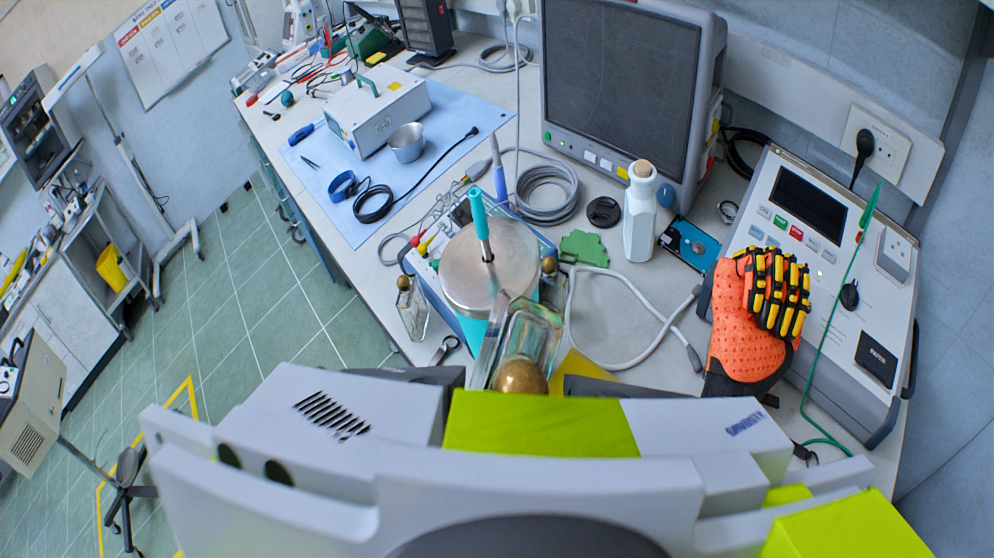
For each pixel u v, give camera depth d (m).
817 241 0.426
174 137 2.366
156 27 1.909
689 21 0.445
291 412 0.071
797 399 0.409
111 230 2.140
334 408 0.074
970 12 0.234
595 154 0.680
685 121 0.521
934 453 0.547
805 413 0.396
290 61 1.519
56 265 1.506
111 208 2.093
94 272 1.958
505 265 0.372
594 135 0.662
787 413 0.404
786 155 0.505
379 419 0.074
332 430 0.067
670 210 0.635
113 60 1.741
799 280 0.340
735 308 0.365
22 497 1.354
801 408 0.392
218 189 2.833
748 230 0.476
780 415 0.405
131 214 2.255
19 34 1.027
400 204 0.762
